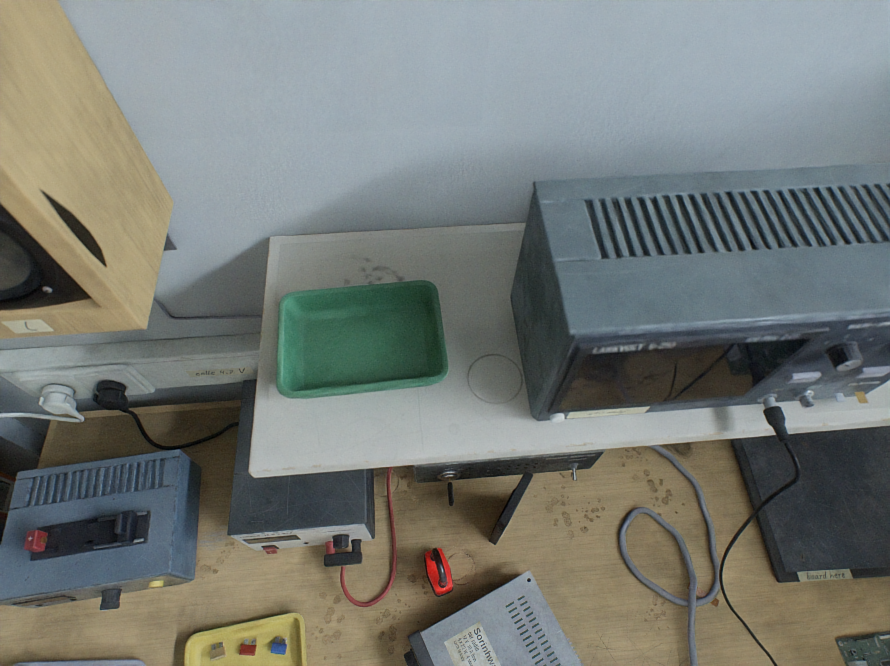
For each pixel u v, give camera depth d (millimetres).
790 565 753
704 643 718
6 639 706
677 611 737
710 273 370
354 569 755
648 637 720
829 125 524
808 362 416
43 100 342
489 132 495
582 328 346
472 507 800
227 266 625
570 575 757
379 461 466
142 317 449
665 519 797
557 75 451
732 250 381
